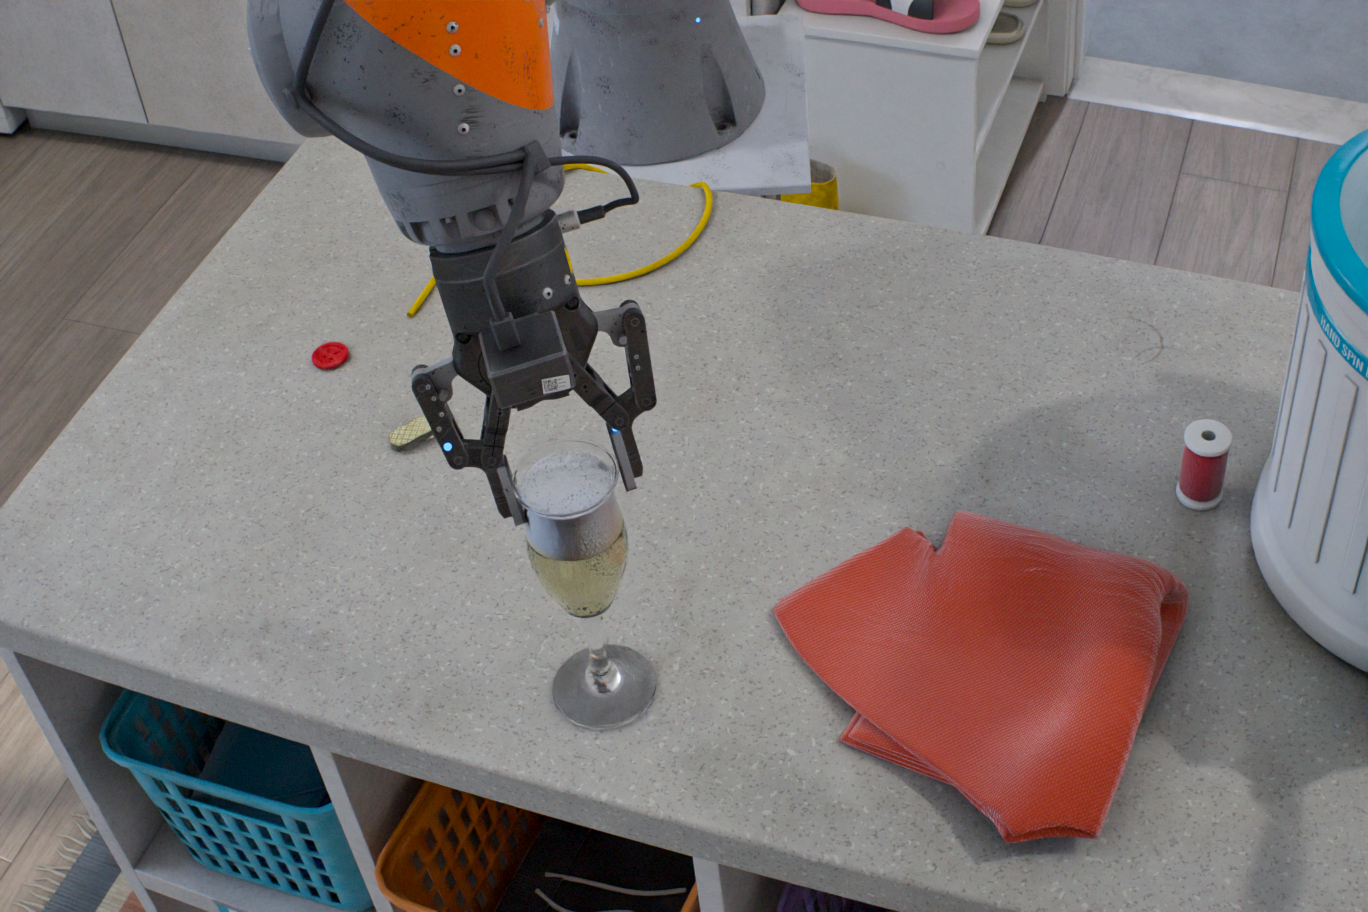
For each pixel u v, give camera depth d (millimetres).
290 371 1421
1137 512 1236
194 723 1538
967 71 2537
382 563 1265
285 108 926
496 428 1012
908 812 1080
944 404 1330
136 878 1555
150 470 1354
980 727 1097
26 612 1259
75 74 3192
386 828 1350
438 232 944
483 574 1249
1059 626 1130
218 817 1495
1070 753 1050
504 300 965
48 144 3399
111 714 1429
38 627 1248
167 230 3147
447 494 1308
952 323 1393
